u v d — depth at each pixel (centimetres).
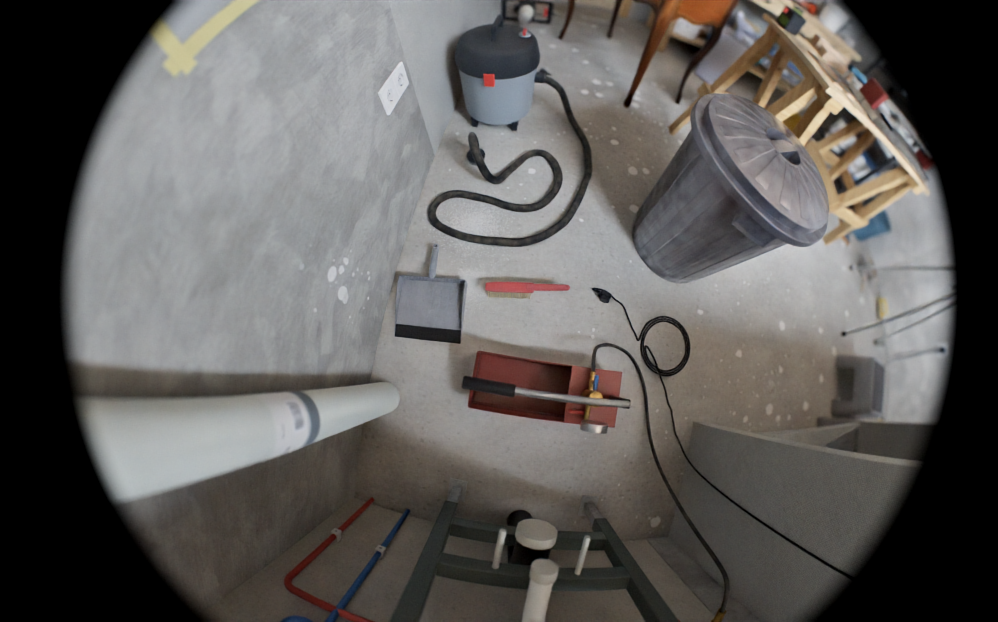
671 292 95.4
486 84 84.2
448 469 79.8
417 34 63.5
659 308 93.8
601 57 134.2
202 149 21.0
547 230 97.5
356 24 39.0
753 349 89.7
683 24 118.8
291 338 47.3
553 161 105.7
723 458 62.6
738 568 38.6
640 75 102.2
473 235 96.7
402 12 51.6
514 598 44.7
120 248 12.9
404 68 64.6
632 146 113.1
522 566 42.2
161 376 19.2
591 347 90.3
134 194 13.4
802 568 22.8
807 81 42.0
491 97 91.3
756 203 43.6
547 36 139.9
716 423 82.8
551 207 103.3
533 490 78.3
